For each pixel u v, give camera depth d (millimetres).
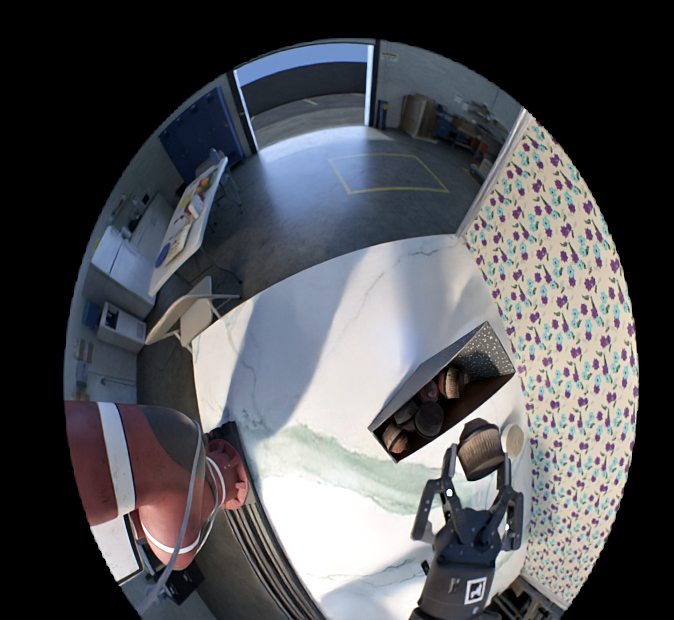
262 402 537
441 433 343
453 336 564
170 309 554
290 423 532
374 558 485
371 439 529
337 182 1556
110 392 714
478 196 385
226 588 1055
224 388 541
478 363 309
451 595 81
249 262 1425
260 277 1404
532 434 504
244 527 453
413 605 450
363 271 585
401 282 582
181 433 162
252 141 1457
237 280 1405
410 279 584
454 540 126
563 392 314
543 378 413
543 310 344
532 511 469
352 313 568
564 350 286
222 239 1476
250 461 517
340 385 545
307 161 1638
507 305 518
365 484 515
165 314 549
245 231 1477
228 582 1073
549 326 335
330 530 497
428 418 340
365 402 540
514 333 525
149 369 1312
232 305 1377
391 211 1499
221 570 1091
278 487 510
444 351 372
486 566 86
